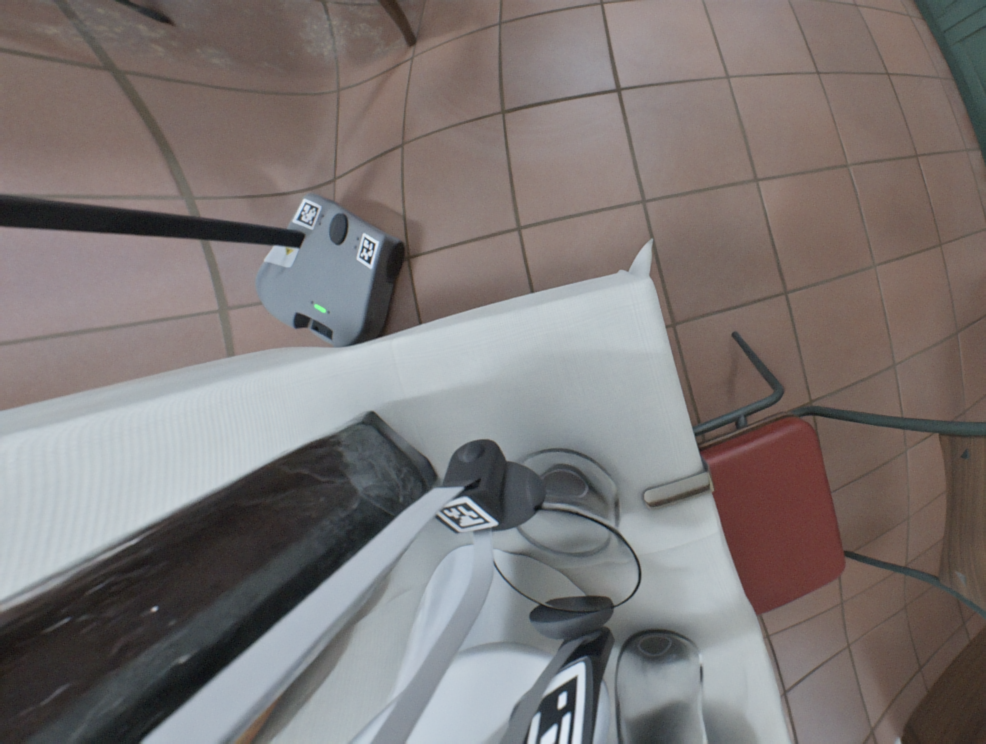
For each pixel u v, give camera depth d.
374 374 0.172
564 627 0.099
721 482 0.512
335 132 0.753
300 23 0.751
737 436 0.573
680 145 1.031
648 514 0.208
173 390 0.181
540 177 0.932
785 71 1.140
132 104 0.672
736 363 1.012
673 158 1.023
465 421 0.188
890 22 1.306
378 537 0.056
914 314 1.177
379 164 0.808
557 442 0.201
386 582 0.155
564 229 0.935
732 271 1.033
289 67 0.733
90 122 0.659
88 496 0.140
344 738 0.151
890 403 1.126
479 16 0.912
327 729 0.150
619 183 0.981
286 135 0.715
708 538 0.215
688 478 0.215
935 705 1.061
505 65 0.928
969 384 1.227
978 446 0.363
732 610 0.212
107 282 0.634
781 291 1.063
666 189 1.011
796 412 0.616
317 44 0.755
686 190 1.024
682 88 1.048
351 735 0.152
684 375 0.976
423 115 0.855
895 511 1.104
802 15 1.187
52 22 0.673
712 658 0.201
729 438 0.570
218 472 0.145
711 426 0.577
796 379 1.050
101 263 0.636
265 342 0.664
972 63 1.202
